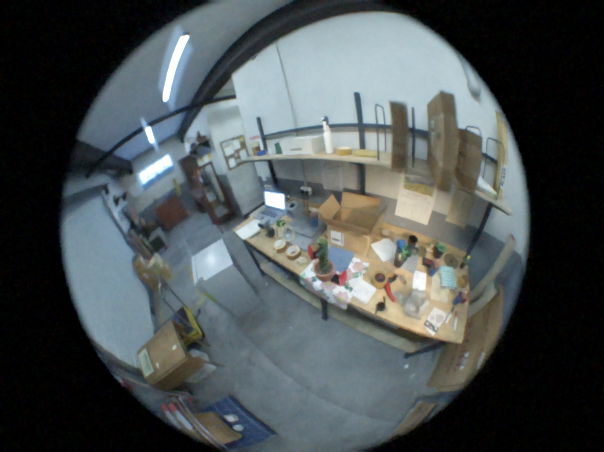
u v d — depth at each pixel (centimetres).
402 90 47.8
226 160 274.9
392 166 50.3
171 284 216.6
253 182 345.6
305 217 137.6
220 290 127.7
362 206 108.7
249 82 110.6
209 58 74.0
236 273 132.2
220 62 88.2
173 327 83.3
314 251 112.7
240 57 78.8
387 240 105.5
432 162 44.5
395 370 71.6
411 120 57.3
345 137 97.4
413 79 36.7
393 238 105.6
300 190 157.2
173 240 352.2
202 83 129.4
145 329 97.9
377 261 93.5
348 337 121.6
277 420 48.2
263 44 64.2
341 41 42.2
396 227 105.8
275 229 140.6
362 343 111.4
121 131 79.8
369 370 83.7
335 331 131.0
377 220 93.7
